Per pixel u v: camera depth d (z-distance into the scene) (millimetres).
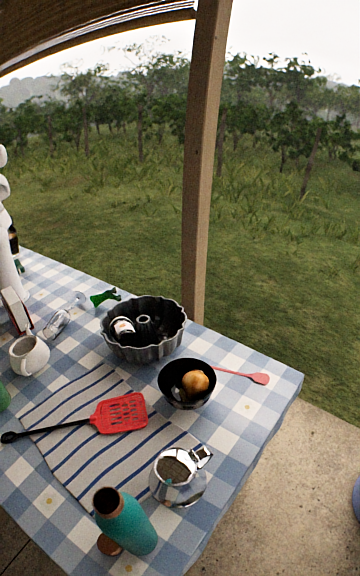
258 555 1215
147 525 447
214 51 652
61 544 512
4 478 571
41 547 497
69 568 485
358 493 1386
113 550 503
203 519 604
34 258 1215
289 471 1511
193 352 924
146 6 562
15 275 913
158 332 952
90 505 579
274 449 1585
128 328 804
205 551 1197
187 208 1128
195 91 771
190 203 1106
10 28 675
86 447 666
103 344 896
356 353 2250
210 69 699
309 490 1453
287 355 2122
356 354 2243
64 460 634
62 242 2926
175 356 903
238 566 1172
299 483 1472
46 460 623
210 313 2322
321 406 1821
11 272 887
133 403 758
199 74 720
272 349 2142
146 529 441
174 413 770
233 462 704
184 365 806
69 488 593
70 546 514
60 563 486
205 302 2411
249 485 1433
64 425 681
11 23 651
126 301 906
